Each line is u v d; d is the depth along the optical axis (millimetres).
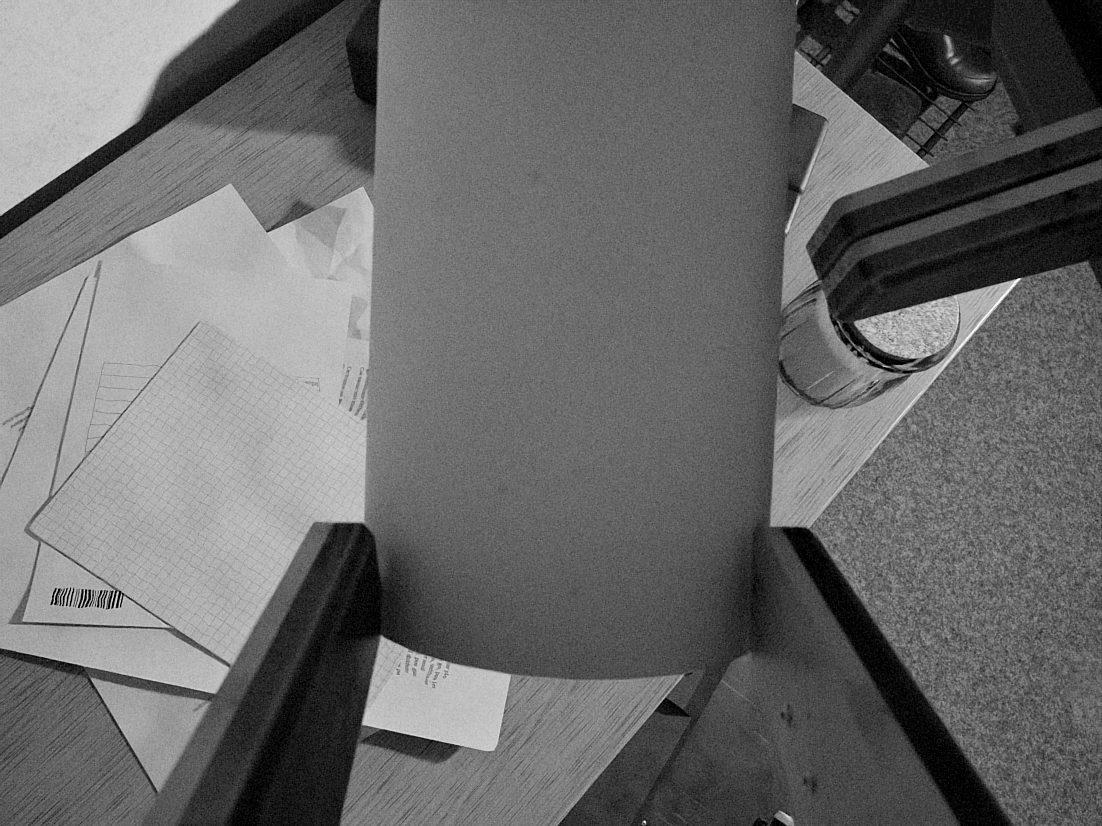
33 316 421
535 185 95
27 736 369
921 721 71
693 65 96
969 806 62
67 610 382
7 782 363
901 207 119
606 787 897
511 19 96
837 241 126
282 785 68
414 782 381
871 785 70
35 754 367
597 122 94
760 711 960
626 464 96
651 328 96
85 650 379
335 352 432
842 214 122
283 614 86
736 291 102
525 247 95
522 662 97
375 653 107
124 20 413
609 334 95
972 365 1315
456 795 382
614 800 894
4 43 373
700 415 99
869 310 130
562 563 96
